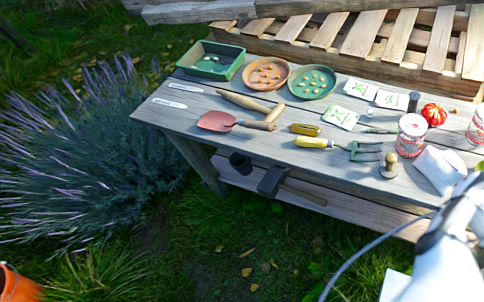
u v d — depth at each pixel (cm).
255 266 142.5
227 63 125.1
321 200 132.4
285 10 138.4
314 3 137.7
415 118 89.4
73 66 228.0
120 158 147.6
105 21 268.6
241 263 142.9
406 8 146.4
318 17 163.2
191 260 144.1
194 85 117.8
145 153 158.0
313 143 96.8
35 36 246.9
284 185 137.4
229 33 137.7
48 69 226.6
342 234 150.9
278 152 98.4
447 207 48.7
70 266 130.6
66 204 138.4
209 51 129.1
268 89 113.6
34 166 137.0
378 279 130.7
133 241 149.6
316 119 107.1
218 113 106.3
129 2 136.1
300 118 107.4
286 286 137.2
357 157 97.2
